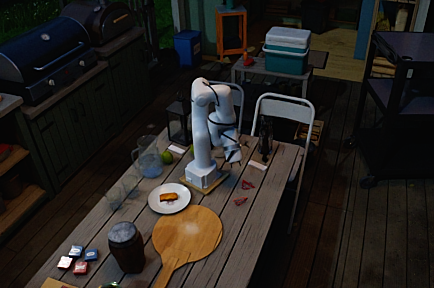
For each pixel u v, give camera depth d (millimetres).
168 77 4440
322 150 3144
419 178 2792
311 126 2305
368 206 2582
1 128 2525
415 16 3548
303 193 2726
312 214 2550
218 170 1821
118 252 1285
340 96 3903
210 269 1371
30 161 2533
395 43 2350
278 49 3121
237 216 1587
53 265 1400
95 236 1531
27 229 2521
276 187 1726
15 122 2330
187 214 1598
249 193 1701
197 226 1539
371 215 2511
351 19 5566
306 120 2364
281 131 3394
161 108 3836
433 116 2310
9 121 2428
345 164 2977
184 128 1944
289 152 1940
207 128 1646
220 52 4463
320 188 2761
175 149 1987
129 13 3274
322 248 2307
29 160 2531
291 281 2123
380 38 2423
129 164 3093
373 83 2703
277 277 2152
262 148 1842
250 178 1785
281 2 6092
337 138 3278
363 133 2992
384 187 2732
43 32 2550
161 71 4598
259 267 2216
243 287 1302
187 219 1574
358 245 2308
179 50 4497
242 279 1330
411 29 3637
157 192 1711
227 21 4716
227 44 4478
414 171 2596
